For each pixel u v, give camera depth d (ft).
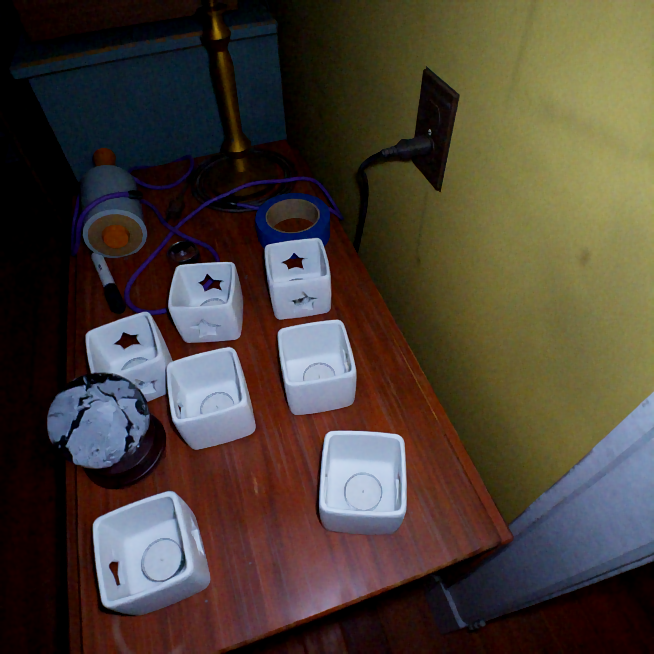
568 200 1.135
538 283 1.340
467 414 2.061
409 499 1.512
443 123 1.562
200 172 2.675
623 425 1.050
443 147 1.607
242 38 2.526
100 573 1.175
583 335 1.214
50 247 5.977
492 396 1.793
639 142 0.899
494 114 1.315
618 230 1.012
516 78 1.185
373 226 2.586
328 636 3.278
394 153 1.666
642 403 0.978
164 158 2.953
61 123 2.576
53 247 5.975
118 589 1.263
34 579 3.521
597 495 1.235
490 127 1.350
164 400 1.760
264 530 1.460
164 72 2.563
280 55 3.545
